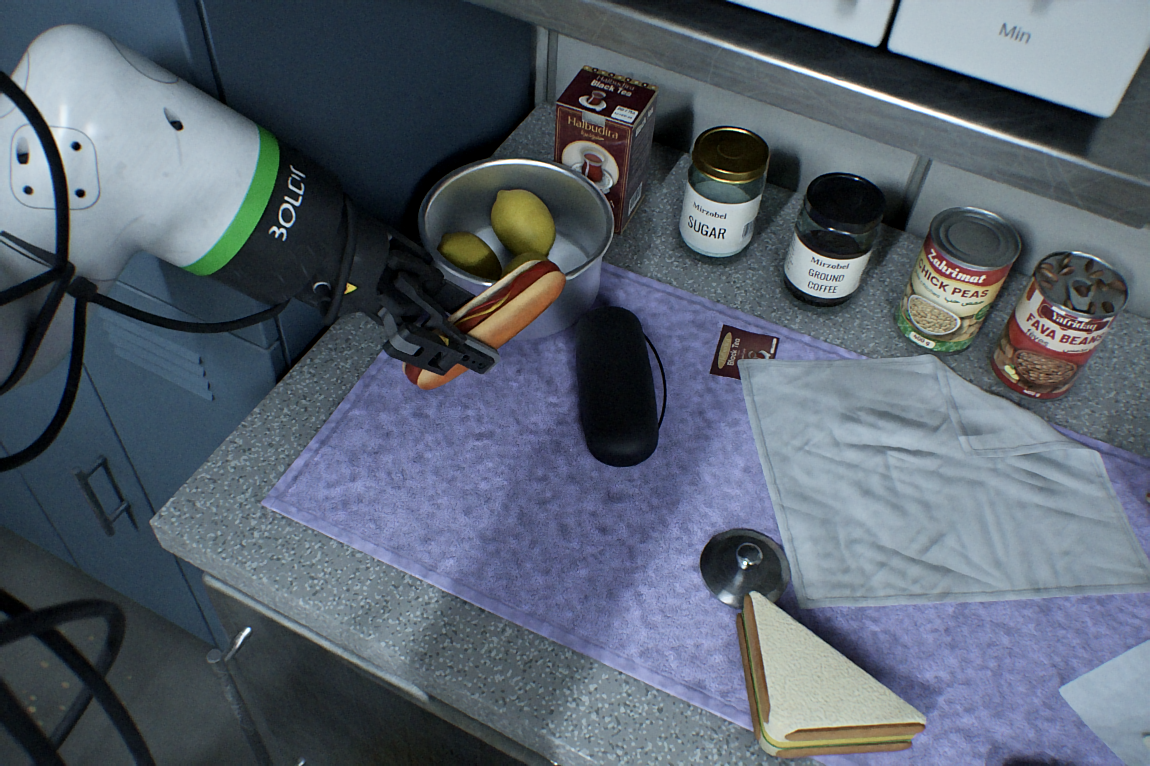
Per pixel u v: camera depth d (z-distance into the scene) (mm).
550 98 1183
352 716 915
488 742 791
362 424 874
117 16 685
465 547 805
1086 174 512
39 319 601
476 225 1018
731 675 749
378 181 948
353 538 806
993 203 1001
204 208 628
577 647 757
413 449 860
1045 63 499
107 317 999
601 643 760
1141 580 808
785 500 841
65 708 1647
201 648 1718
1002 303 996
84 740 1617
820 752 706
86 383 1146
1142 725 736
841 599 786
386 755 949
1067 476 867
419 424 876
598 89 964
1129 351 964
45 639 388
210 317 906
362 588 785
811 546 815
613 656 754
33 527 1672
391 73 896
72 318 640
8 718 283
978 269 870
